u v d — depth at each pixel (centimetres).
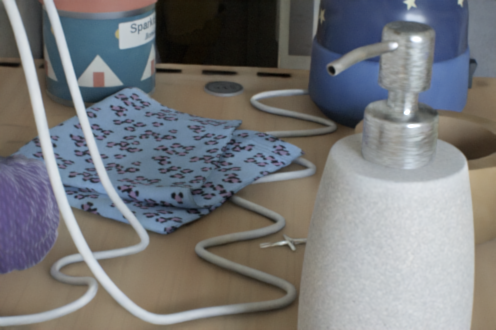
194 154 72.3
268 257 61.3
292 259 61.1
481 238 63.3
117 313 55.3
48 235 60.2
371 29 76.0
